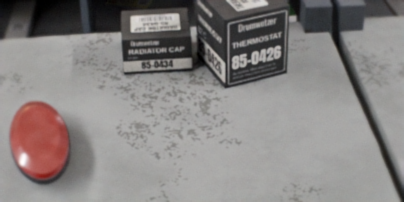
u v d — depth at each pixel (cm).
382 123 98.2
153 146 95.4
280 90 104.2
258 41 102.9
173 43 105.7
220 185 89.6
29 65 110.0
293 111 100.5
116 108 101.6
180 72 107.9
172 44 105.8
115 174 91.4
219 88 104.8
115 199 88.0
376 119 99.9
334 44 118.6
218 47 103.1
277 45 104.4
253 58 103.9
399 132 96.7
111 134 97.3
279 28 103.1
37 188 89.5
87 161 93.3
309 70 107.8
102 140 96.4
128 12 110.7
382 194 87.8
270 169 91.7
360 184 89.2
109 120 99.6
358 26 115.6
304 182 89.8
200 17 106.3
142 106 101.9
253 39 102.4
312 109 100.8
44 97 103.8
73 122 99.4
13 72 108.6
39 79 107.2
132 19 109.0
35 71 108.7
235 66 103.4
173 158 93.5
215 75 106.3
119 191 89.0
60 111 101.3
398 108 100.6
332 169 91.4
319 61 109.6
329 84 105.1
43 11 290.2
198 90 104.5
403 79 105.8
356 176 90.4
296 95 103.2
